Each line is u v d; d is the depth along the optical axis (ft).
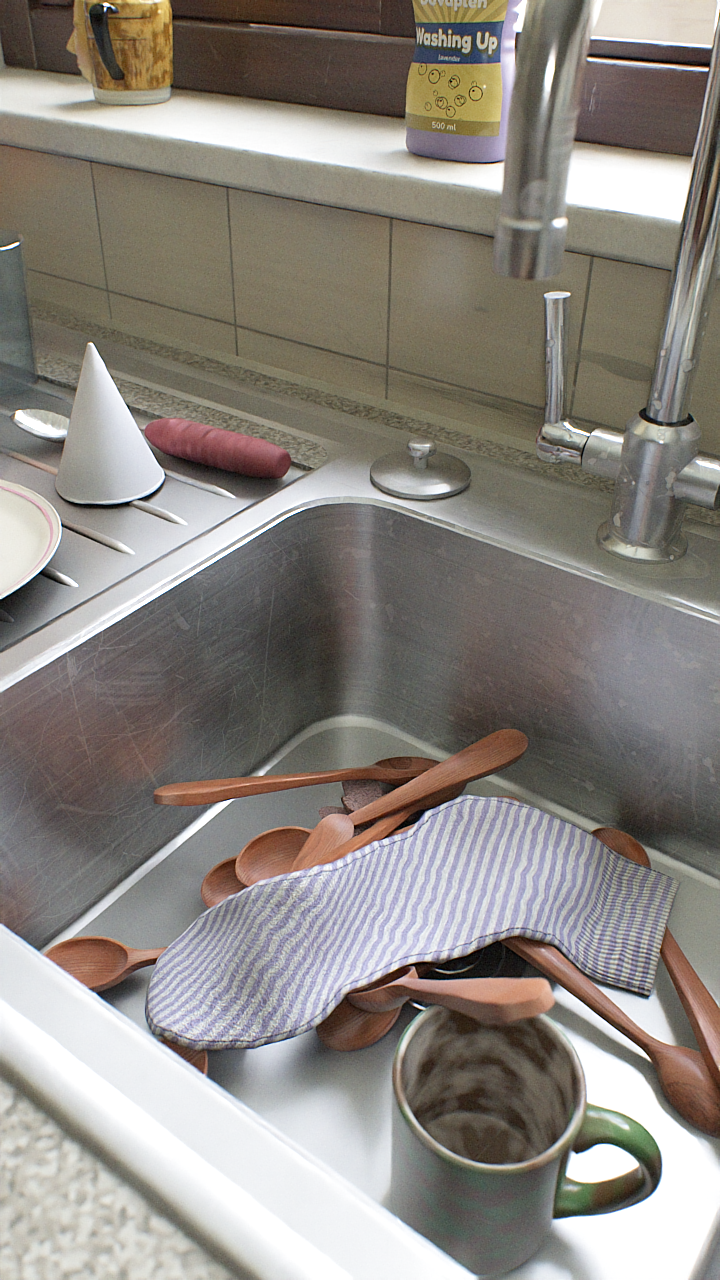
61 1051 1.116
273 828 1.980
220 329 2.798
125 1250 0.960
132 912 1.977
